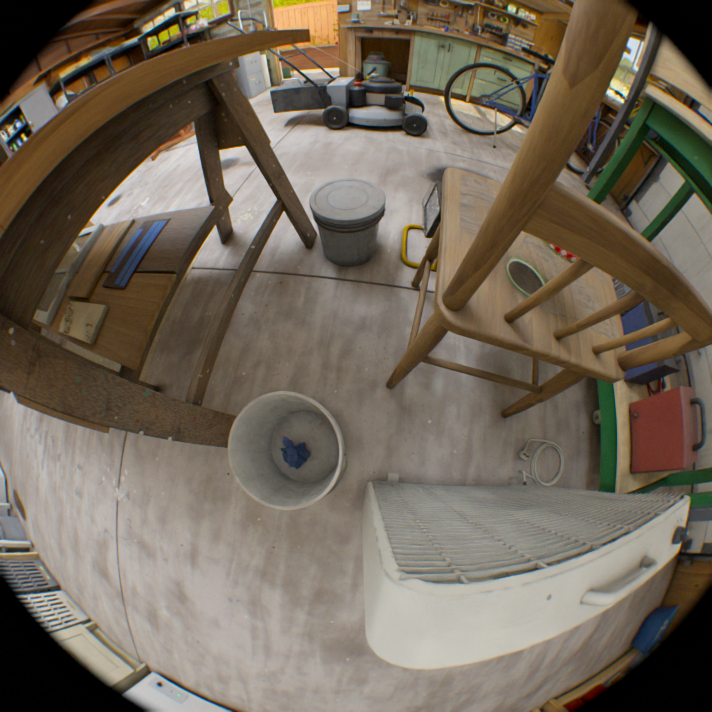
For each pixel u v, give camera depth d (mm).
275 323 781
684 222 599
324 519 553
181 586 405
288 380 708
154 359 724
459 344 755
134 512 495
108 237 643
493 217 147
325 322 783
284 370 720
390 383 656
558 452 602
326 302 812
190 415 441
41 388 150
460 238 340
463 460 615
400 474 604
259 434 551
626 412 411
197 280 859
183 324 781
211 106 381
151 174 1359
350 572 487
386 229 953
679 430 219
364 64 1904
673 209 339
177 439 402
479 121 1688
